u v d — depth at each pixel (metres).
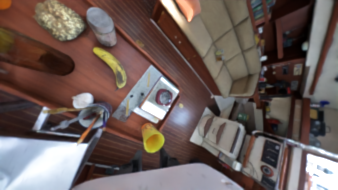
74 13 0.228
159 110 0.399
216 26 1.033
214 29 1.057
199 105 1.709
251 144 1.423
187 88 1.501
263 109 1.985
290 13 0.845
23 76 0.201
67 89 0.251
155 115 0.390
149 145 0.324
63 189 0.290
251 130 2.561
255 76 1.384
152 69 0.400
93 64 0.283
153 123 0.422
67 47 0.244
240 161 1.534
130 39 0.315
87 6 0.260
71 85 0.256
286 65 1.295
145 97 0.374
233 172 2.326
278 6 1.010
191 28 0.936
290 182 1.027
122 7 0.893
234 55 1.270
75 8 0.245
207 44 1.103
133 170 0.075
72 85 0.257
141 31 1.025
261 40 1.340
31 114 0.604
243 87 1.417
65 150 0.291
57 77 0.237
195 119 1.674
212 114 1.993
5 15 0.178
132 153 1.061
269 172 1.204
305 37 1.128
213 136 1.575
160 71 0.419
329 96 1.104
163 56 1.213
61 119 0.701
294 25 0.947
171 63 1.293
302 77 1.298
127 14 0.926
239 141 1.552
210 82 1.597
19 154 0.232
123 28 0.917
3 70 0.178
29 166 0.244
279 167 1.068
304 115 1.254
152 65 0.400
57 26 0.210
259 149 1.453
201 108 1.751
